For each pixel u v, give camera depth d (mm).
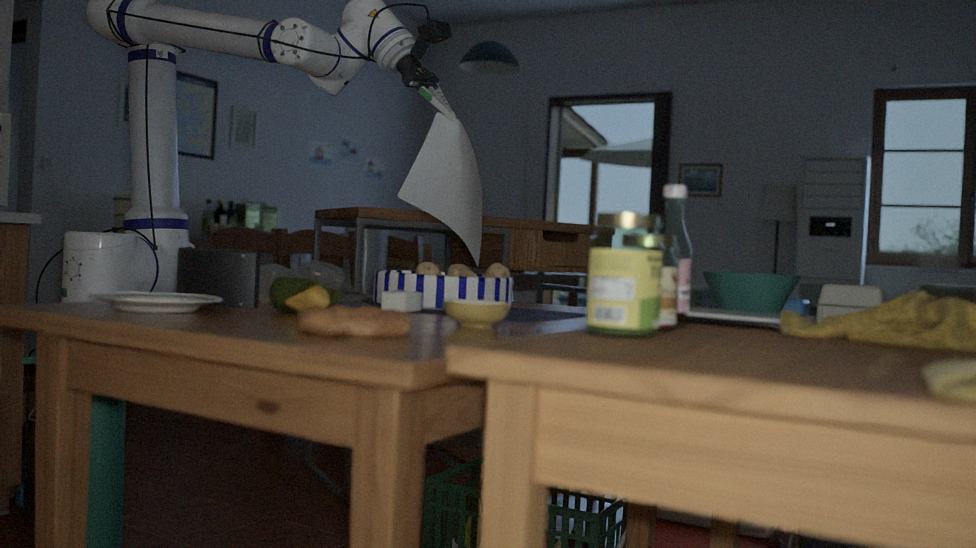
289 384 957
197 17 1807
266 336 960
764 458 683
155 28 1847
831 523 657
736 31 6760
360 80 7268
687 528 1908
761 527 1824
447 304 1222
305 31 1677
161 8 1849
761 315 1257
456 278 1520
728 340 1000
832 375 708
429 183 1844
